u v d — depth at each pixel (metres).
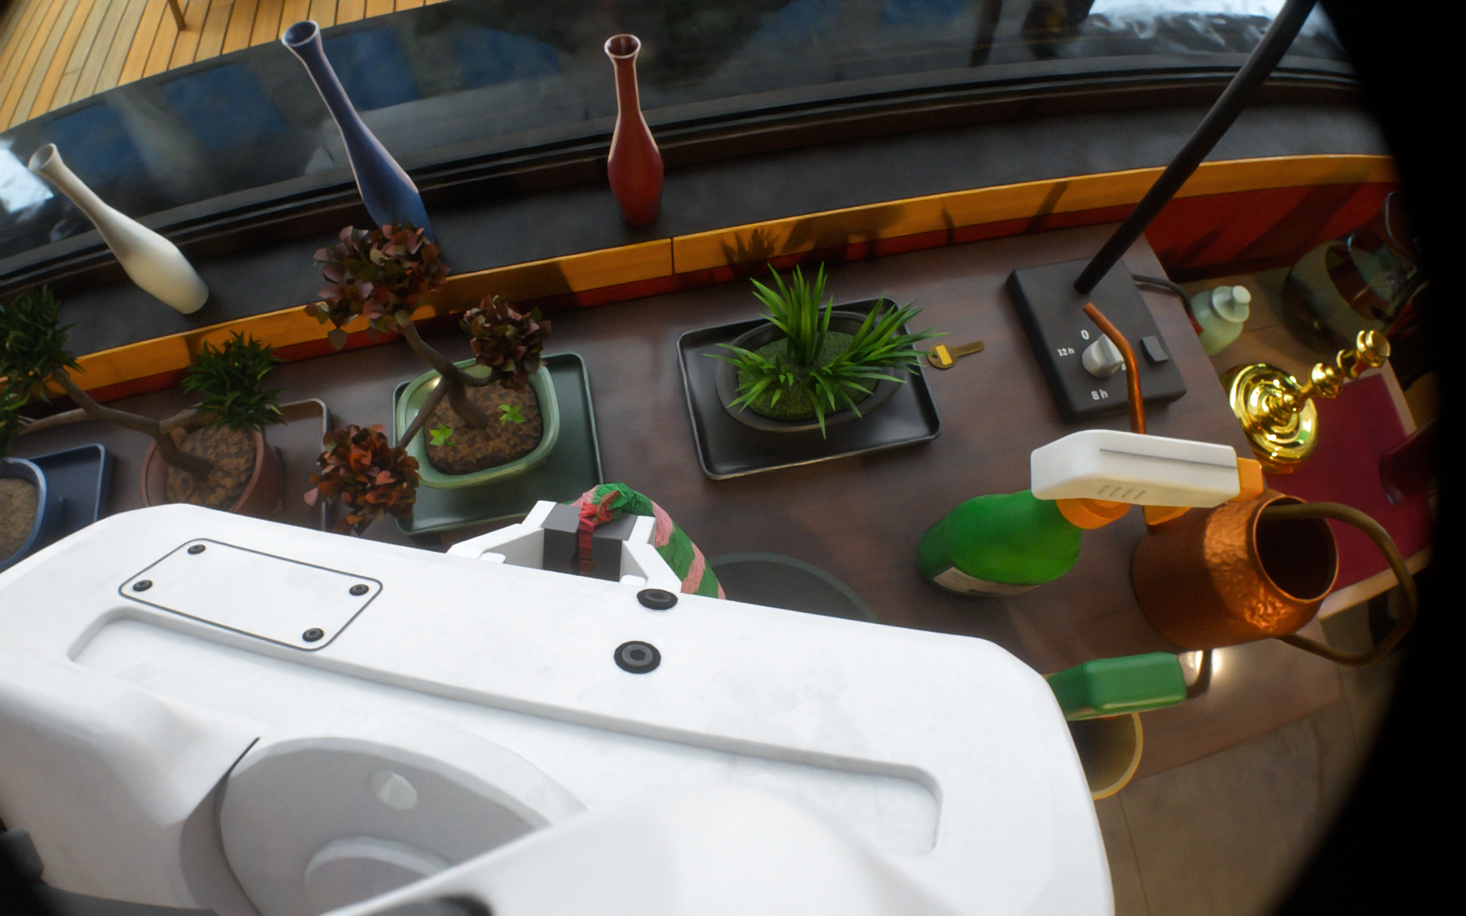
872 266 0.589
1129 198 0.573
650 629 0.123
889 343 0.466
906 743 0.102
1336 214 0.648
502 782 0.077
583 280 0.553
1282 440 0.593
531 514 0.178
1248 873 1.056
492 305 0.407
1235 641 0.409
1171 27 0.628
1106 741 0.376
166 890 0.082
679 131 0.534
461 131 0.596
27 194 0.608
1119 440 0.288
